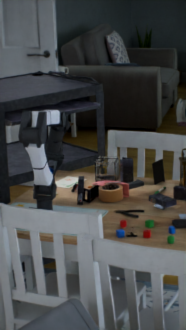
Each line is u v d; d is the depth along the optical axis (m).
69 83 4.442
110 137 3.957
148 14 9.812
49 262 4.395
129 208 3.396
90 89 4.334
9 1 5.808
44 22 5.739
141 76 7.374
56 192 3.628
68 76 4.598
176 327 3.016
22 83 4.485
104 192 3.458
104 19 9.106
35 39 5.810
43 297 3.037
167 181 3.727
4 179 4.100
